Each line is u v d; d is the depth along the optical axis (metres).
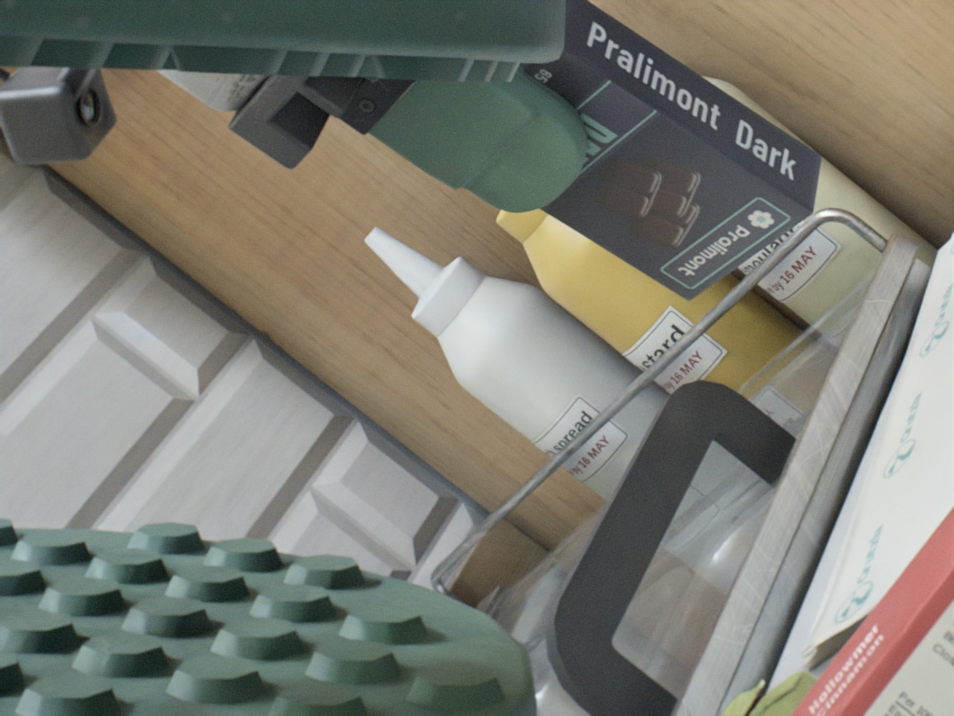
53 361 1.049
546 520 1.119
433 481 1.132
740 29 0.894
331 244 1.065
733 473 0.928
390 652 0.066
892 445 0.697
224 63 0.052
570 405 0.973
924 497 0.630
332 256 1.070
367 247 1.056
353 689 0.062
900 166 0.902
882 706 0.390
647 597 0.960
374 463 1.114
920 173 0.900
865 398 0.767
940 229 0.912
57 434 1.021
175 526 0.083
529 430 0.985
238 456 1.070
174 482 1.040
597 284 0.918
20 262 1.071
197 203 1.087
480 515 1.136
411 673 0.066
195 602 0.071
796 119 0.909
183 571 0.076
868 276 0.865
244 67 0.052
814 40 0.883
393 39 0.054
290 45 0.051
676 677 0.858
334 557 0.079
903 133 0.892
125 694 0.063
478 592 1.077
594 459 0.978
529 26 0.061
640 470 0.707
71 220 1.104
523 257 1.018
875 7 0.862
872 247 0.868
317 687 0.062
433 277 0.991
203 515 1.038
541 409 0.975
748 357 0.921
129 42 0.050
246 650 0.067
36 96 0.555
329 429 1.113
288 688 0.062
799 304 0.879
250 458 1.073
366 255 1.060
